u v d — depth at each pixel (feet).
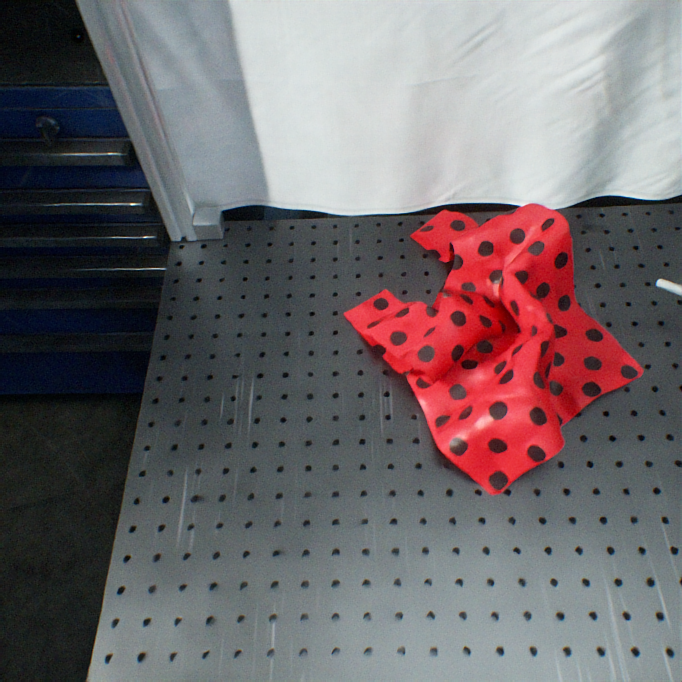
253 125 2.297
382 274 2.418
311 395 2.157
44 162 2.885
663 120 2.272
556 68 2.081
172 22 1.974
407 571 1.832
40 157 2.866
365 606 1.787
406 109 2.177
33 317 4.020
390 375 2.174
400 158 2.344
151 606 1.812
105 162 2.876
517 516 1.903
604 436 2.028
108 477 5.035
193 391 2.171
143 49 2.020
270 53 2.059
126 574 1.861
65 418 5.327
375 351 2.228
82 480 5.032
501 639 1.732
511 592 1.793
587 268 2.385
